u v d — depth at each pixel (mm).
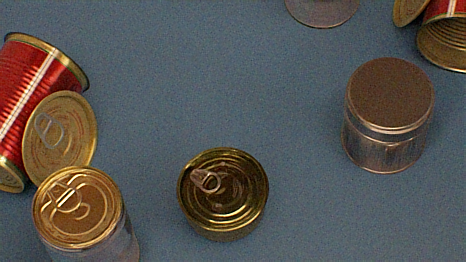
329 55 1042
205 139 1005
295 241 954
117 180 989
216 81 1034
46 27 1072
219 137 1006
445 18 958
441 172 979
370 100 923
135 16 1073
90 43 1061
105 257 872
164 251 955
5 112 931
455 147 990
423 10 1062
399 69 937
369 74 936
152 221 969
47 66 954
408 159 967
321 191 976
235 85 1031
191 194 941
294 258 947
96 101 1029
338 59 1040
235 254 951
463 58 1030
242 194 938
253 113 1016
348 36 1052
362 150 956
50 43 1063
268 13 1068
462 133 997
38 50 957
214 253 952
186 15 1071
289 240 955
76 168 877
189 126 1013
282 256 948
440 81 1024
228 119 1014
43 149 954
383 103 922
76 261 863
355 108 920
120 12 1076
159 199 979
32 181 943
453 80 1024
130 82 1038
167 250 955
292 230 959
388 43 1046
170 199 978
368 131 920
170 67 1044
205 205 935
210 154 957
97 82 1039
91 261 867
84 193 867
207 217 930
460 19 1051
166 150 1002
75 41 1062
